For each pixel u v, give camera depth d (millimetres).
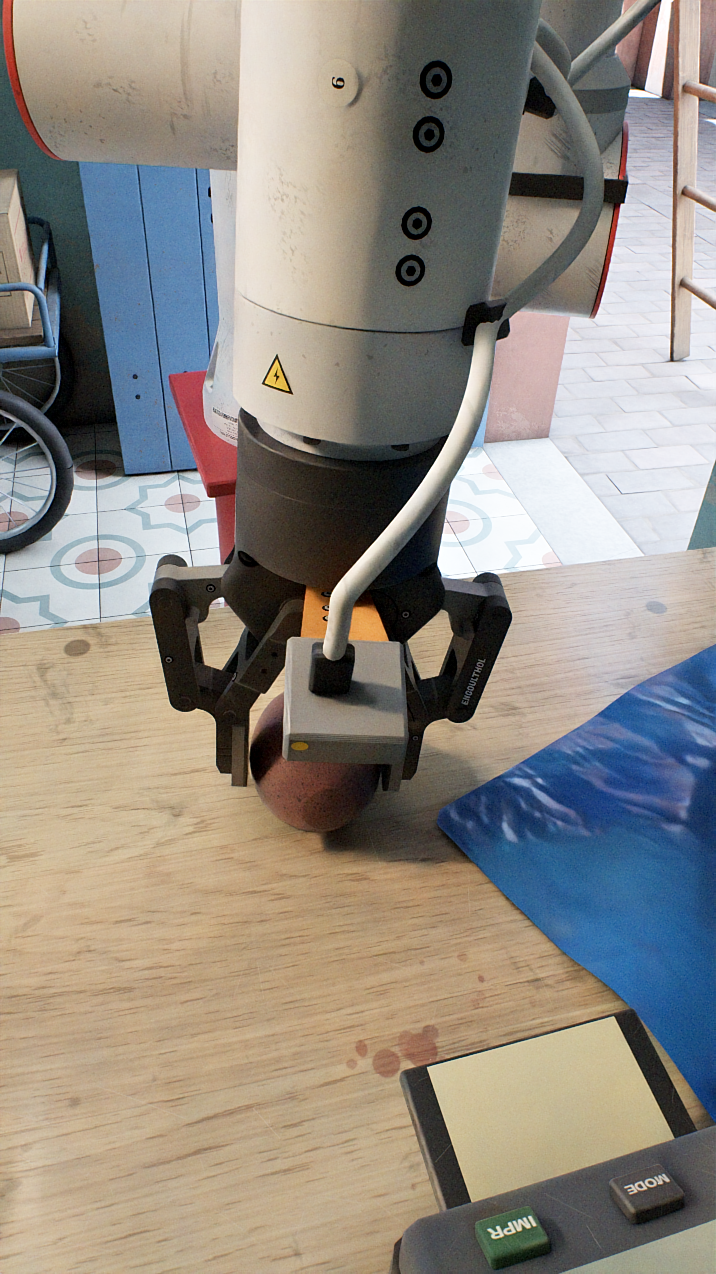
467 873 400
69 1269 280
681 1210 211
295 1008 350
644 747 441
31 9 304
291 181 230
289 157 227
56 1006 347
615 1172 226
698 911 357
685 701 473
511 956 369
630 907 364
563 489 2231
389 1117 319
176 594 327
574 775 439
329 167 224
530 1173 259
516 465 2315
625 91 494
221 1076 329
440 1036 343
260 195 239
